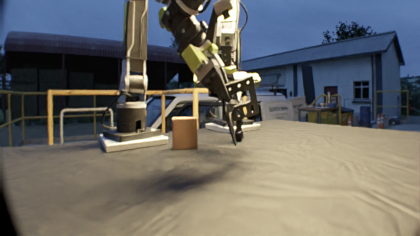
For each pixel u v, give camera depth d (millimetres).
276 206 268
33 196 264
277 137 719
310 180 347
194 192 313
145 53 635
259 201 283
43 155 472
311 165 422
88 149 556
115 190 313
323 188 313
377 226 204
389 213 223
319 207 259
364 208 244
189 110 4802
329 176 359
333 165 414
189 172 397
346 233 201
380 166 384
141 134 605
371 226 206
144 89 640
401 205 234
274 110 4696
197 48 381
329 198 280
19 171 348
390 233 187
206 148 579
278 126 975
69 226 211
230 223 234
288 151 537
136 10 614
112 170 401
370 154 470
